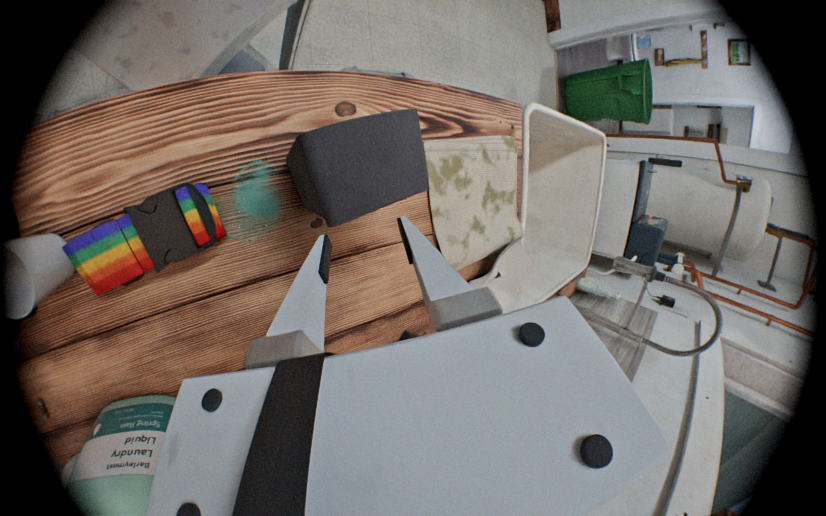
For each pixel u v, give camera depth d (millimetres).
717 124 2463
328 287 269
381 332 335
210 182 169
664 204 946
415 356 50
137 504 83
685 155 1017
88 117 88
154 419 152
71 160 89
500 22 1193
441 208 315
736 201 621
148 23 151
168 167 144
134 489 90
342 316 291
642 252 792
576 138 717
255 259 214
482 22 1128
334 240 255
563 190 853
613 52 2099
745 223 597
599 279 952
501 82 1375
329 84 195
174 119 133
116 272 124
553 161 846
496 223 381
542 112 413
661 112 2375
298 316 78
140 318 159
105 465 90
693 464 224
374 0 798
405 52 985
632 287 851
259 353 64
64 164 86
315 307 89
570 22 1265
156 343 173
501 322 53
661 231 705
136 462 108
